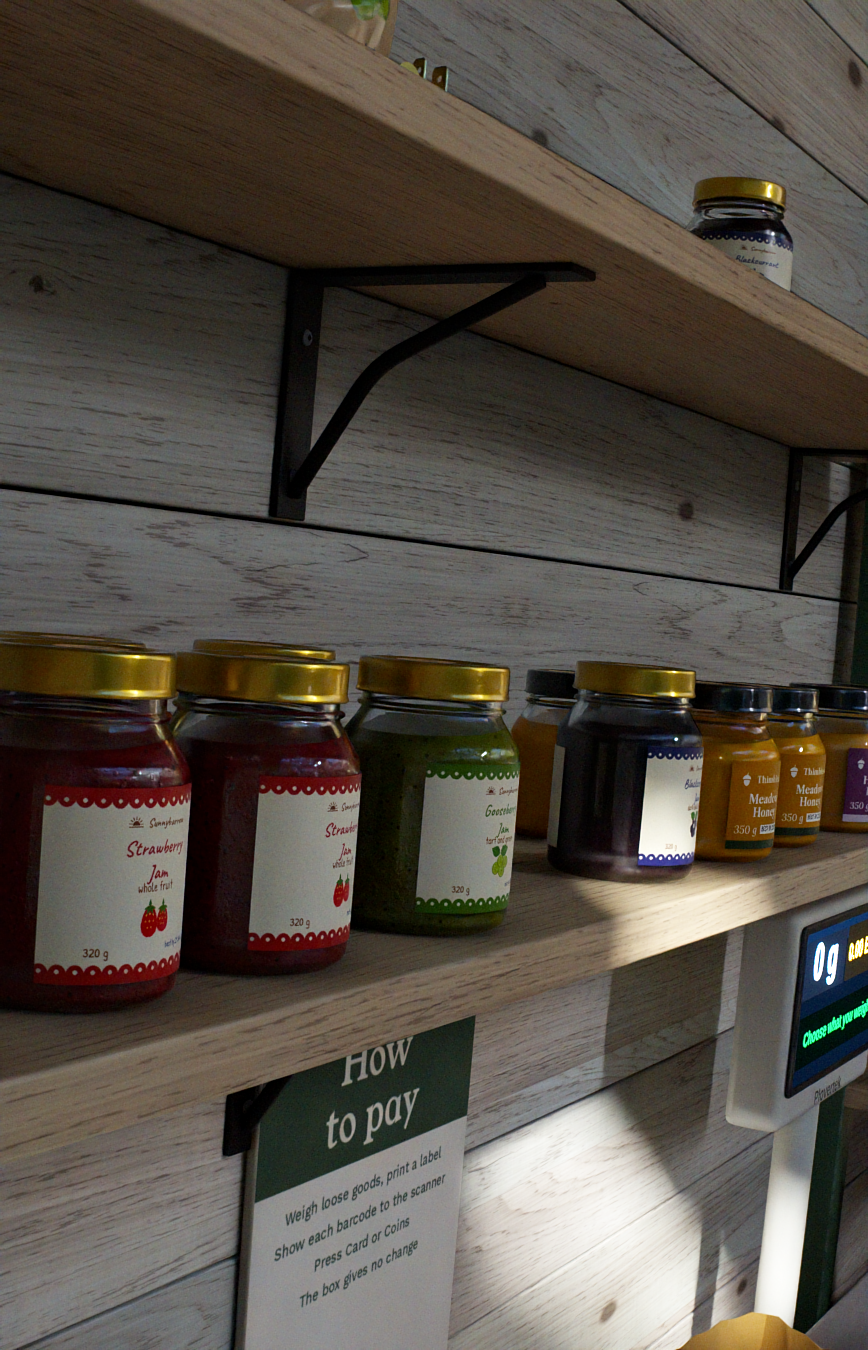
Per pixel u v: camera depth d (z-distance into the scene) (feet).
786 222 4.516
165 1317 2.645
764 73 4.302
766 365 3.261
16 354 2.196
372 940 2.049
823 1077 4.077
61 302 2.256
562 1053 3.793
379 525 2.968
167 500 2.483
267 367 2.655
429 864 2.081
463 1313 3.509
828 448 4.622
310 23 1.670
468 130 1.945
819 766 3.238
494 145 1.998
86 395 2.316
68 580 2.322
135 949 1.590
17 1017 1.547
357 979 1.831
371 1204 3.097
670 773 2.638
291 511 2.723
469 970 1.990
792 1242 4.119
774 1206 4.130
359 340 2.862
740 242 3.398
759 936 3.841
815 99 4.639
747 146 4.241
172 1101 1.537
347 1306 3.058
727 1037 4.688
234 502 2.618
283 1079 2.720
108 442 2.363
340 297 2.804
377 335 2.907
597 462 3.668
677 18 3.824
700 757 2.692
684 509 4.089
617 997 4.020
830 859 3.131
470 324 2.570
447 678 2.093
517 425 3.353
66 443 2.292
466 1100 3.371
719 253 2.603
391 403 2.964
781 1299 4.124
